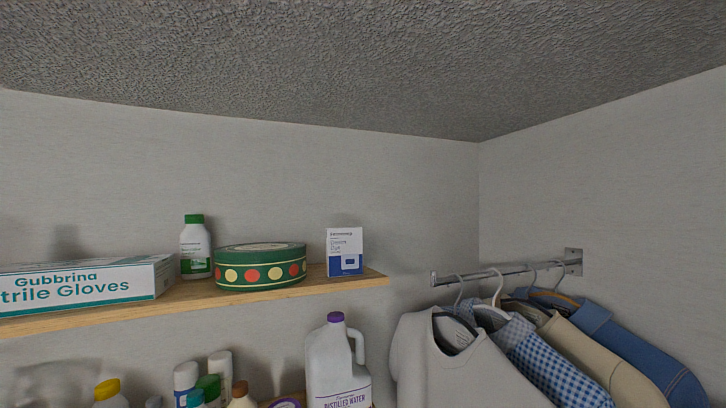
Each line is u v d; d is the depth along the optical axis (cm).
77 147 58.8
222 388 64.0
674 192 56.2
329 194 80.6
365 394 65.2
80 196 59.2
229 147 69.9
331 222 81.2
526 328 53.6
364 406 65.1
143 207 63.3
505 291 93.7
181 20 35.2
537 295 74.9
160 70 47.0
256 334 73.9
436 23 36.3
